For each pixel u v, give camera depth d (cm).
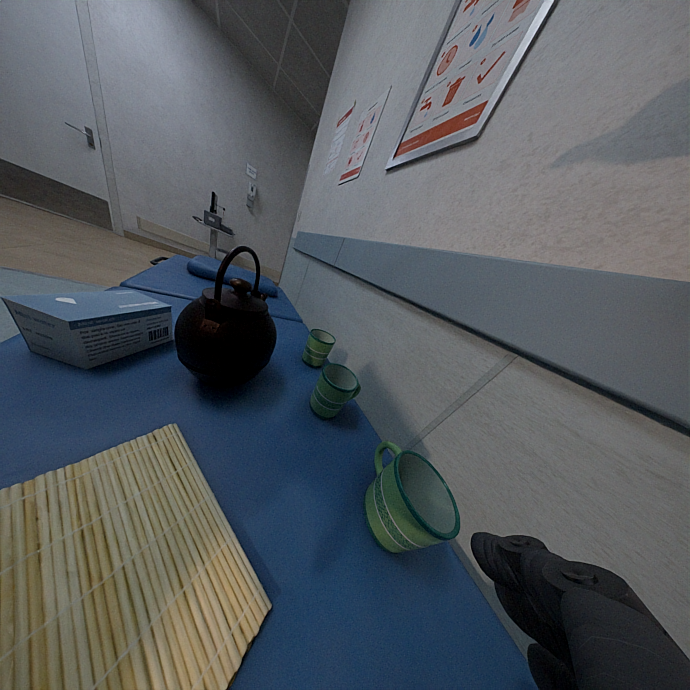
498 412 30.2
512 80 33.3
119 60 160.8
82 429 18.7
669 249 19.7
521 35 32.5
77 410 19.8
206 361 23.2
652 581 18.7
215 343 22.4
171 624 11.9
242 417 27.7
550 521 24.5
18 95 149.9
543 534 24.9
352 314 68.3
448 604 19.3
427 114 48.1
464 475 33.3
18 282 94.0
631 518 19.9
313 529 19.8
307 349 47.4
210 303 20.8
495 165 34.2
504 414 29.5
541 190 28.6
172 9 158.8
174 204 228.6
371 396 55.5
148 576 13.0
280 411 31.8
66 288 105.2
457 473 34.2
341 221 83.2
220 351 23.0
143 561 13.5
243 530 17.5
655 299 19.1
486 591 29.2
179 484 17.8
